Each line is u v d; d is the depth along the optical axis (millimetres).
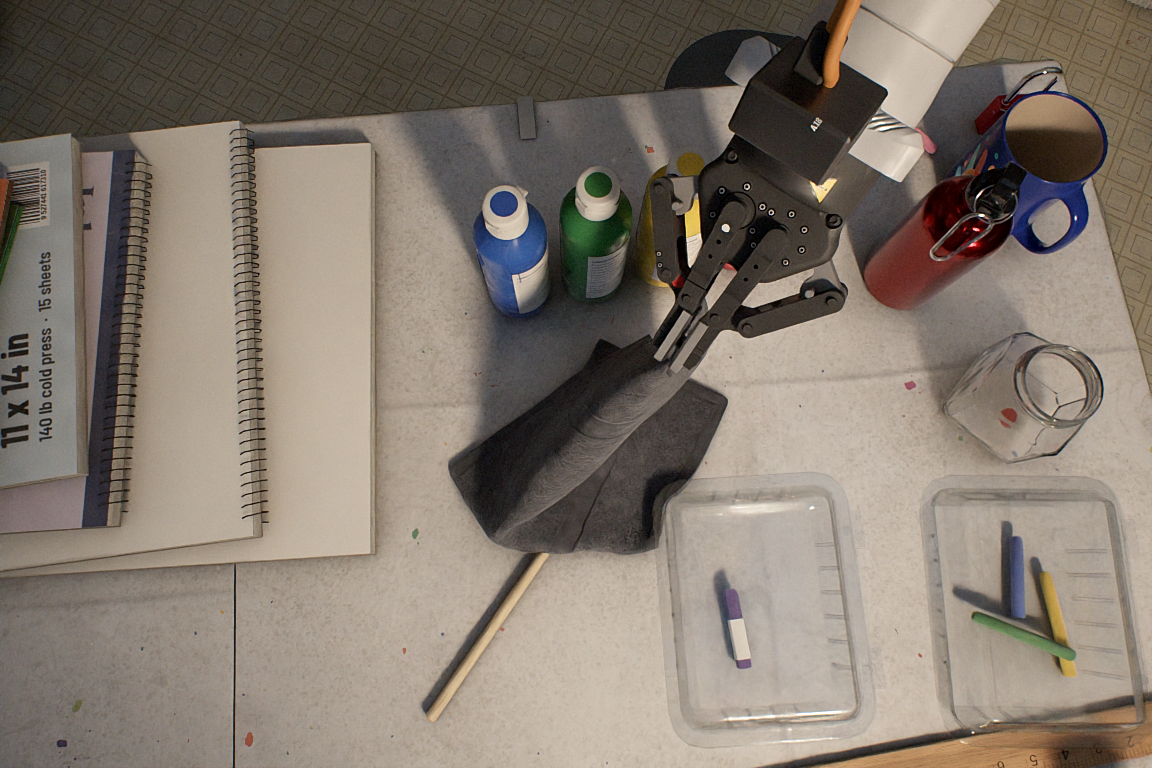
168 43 1534
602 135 692
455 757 571
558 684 584
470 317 651
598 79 1527
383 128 691
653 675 586
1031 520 618
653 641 592
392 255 663
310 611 594
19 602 593
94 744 571
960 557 610
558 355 644
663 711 580
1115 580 607
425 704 580
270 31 1543
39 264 588
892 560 609
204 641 588
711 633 594
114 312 593
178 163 644
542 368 641
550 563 605
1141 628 599
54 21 1543
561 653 589
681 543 610
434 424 629
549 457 533
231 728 574
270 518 594
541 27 1553
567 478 532
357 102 1509
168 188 639
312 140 688
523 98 697
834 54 256
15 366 569
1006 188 491
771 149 279
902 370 645
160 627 590
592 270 577
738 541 611
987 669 590
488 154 687
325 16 1553
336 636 590
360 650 588
